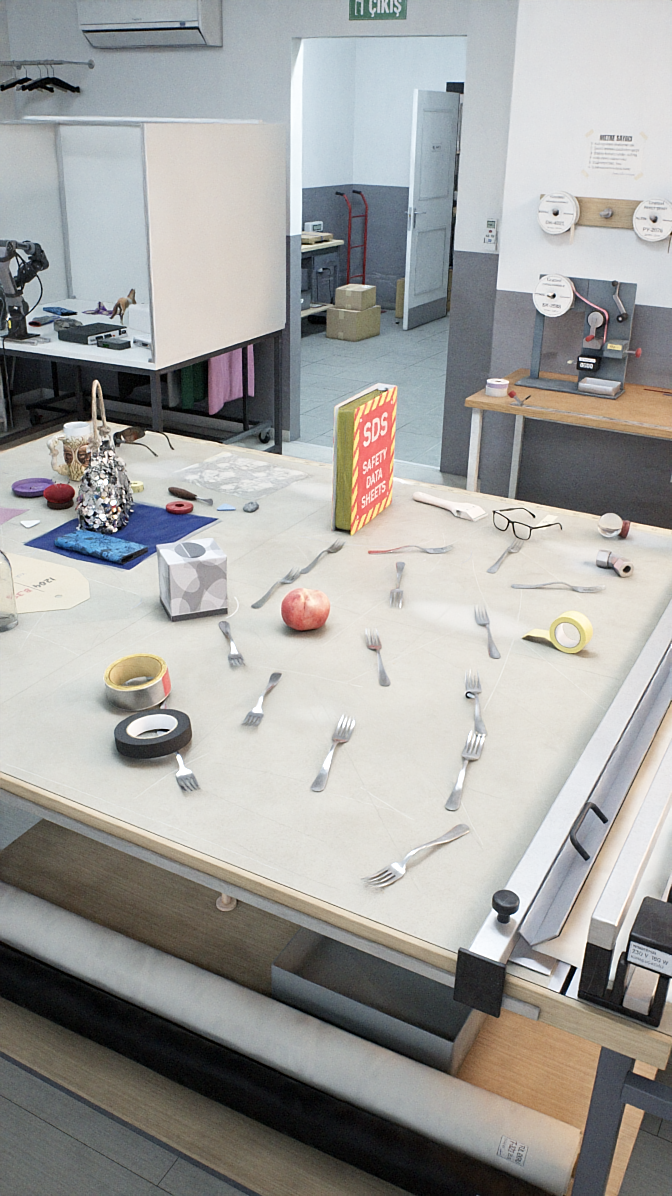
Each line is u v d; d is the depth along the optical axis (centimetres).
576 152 373.5
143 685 170.8
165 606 206.0
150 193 399.4
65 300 564.9
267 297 494.8
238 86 550.0
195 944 224.2
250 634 198.6
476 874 137.1
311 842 142.5
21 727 167.1
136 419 658.9
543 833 139.9
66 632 197.6
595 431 409.6
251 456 300.3
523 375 402.4
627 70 355.0
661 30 345.2
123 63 578.1
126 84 582.3
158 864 142.8
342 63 948.4
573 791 148.8
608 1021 115.1
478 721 171.3
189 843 141.7
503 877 136.7
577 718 173.4
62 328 478.5
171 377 577.9
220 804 149.8
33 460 293.0
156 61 567.7
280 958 206.6
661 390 386.0
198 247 435.6
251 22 532.9
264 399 617.6
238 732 167.3
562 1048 200.7
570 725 171.3
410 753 162.9
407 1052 193.7
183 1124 183.6
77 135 529.8
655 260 374.5
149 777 155.5
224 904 234.7
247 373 577.7
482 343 535.6
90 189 538.7
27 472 283.3
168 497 267.3
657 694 177.3
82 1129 199.5
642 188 367.3
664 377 388.7
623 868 119.9
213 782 154.7
